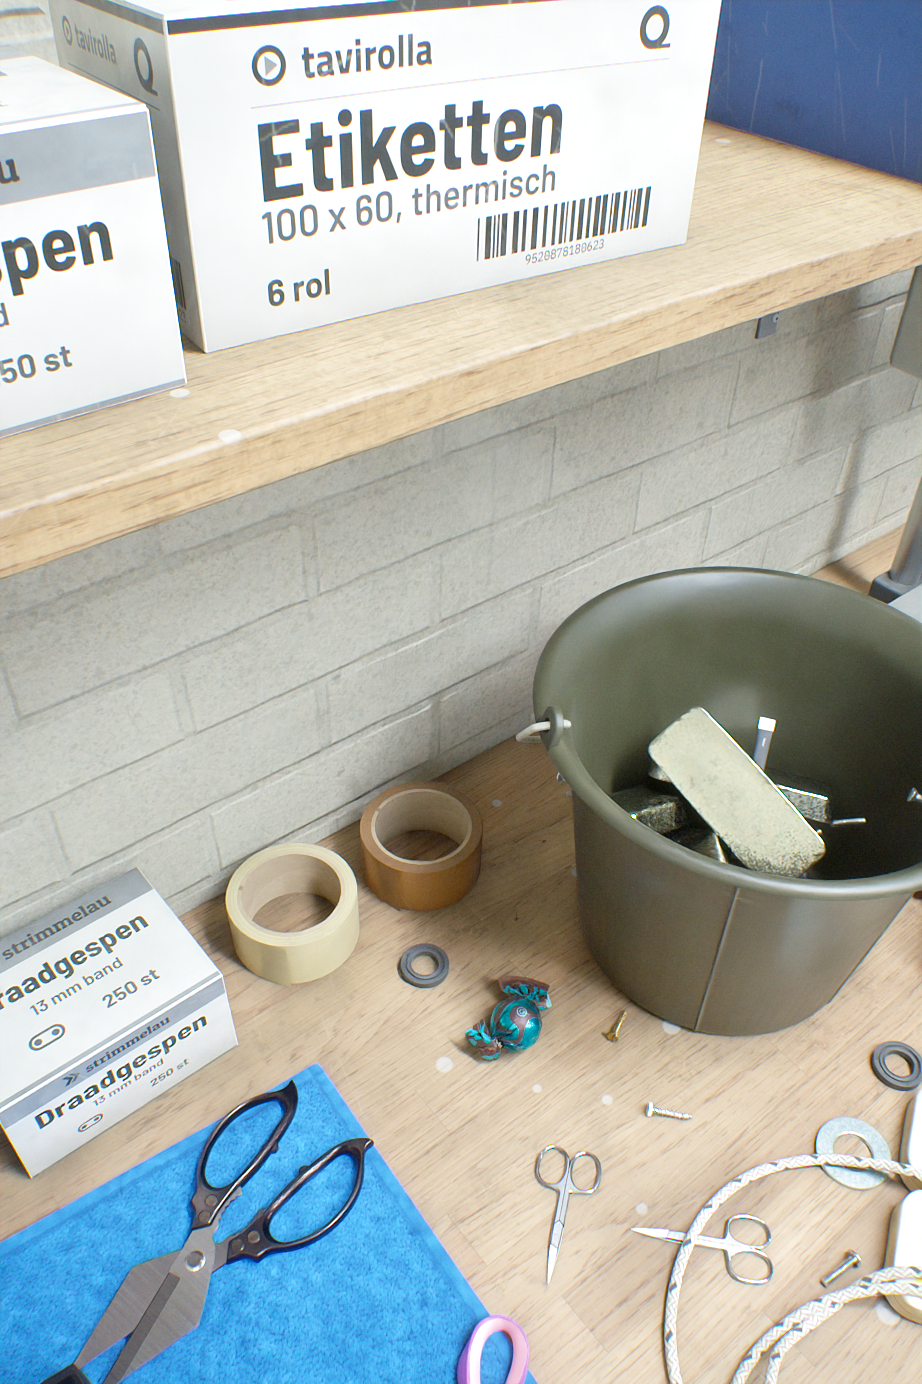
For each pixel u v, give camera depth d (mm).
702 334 463
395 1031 786
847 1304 647
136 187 321
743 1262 666
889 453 1212
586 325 417
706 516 1037
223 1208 671
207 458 339
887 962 840
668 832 824
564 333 411
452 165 402
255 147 355
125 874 775
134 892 763
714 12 429
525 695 1006
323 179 376
